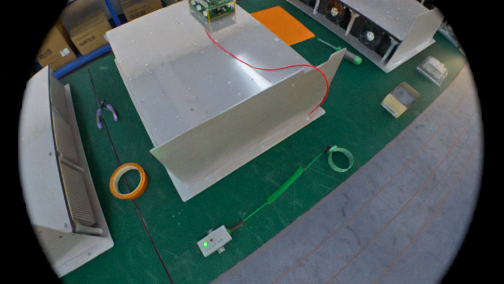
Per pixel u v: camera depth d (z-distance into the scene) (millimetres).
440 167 1401
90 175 519
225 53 566
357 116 625
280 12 876
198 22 637
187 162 404
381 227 1217
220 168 530
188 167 422
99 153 560
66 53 1645
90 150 564
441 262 1093
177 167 396
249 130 458
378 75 710
